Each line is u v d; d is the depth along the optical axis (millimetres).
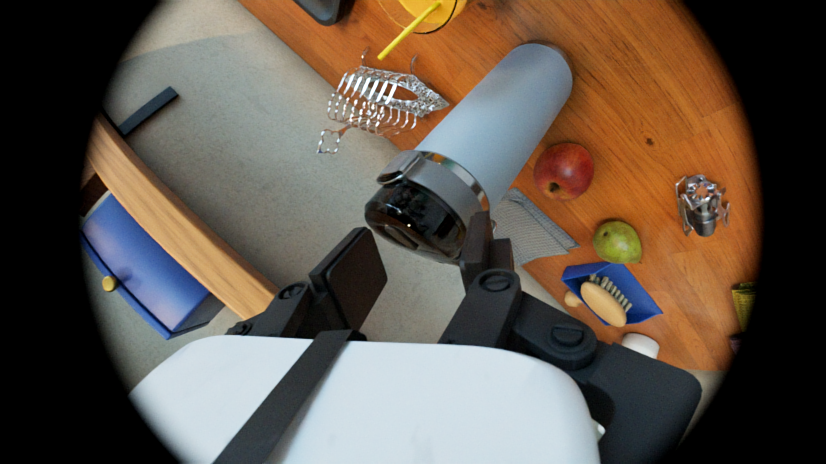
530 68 253
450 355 50
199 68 482
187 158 447
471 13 312
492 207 218
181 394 51
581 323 64
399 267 546
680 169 294
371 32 413
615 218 400
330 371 52
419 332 534
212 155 464
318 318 100
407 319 531
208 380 55
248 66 518
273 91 527
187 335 397
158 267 252
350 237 125
